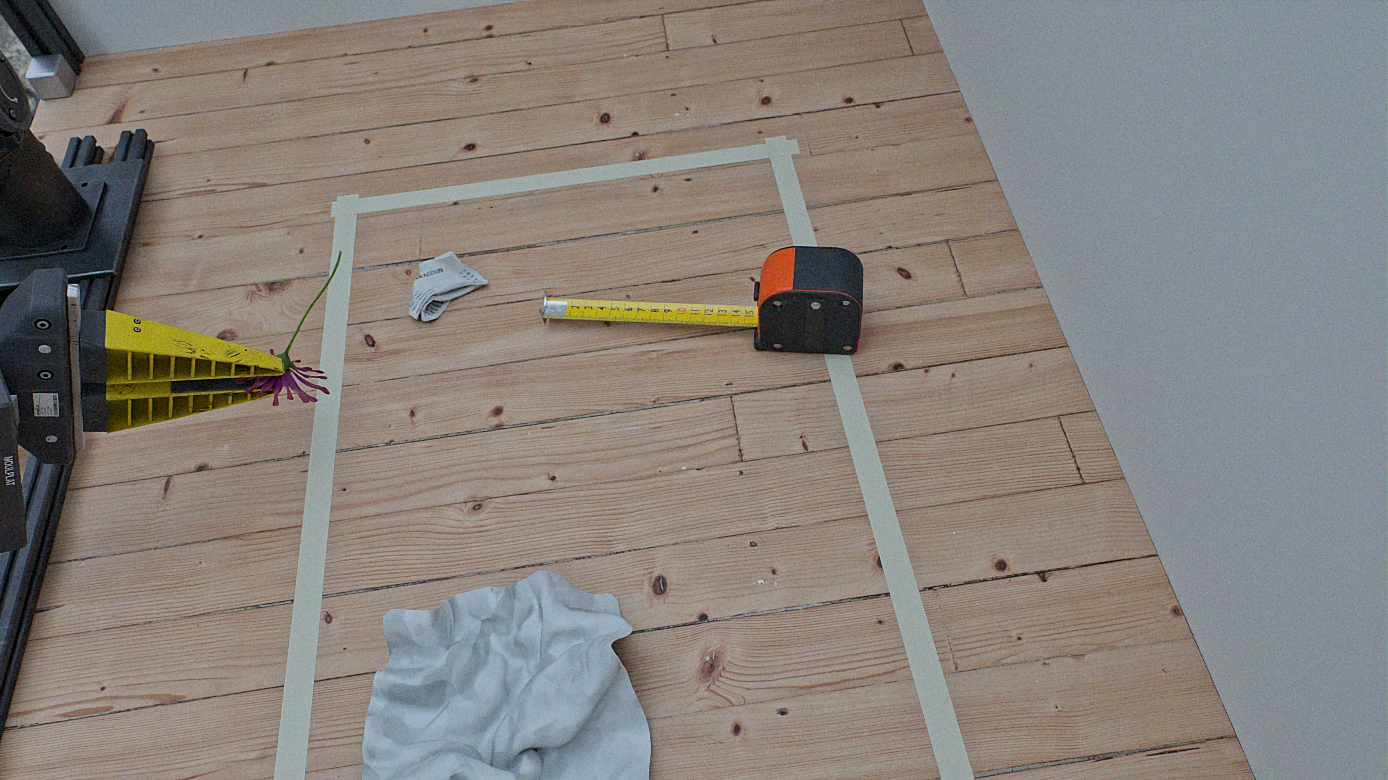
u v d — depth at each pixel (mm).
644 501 689
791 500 683
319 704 623
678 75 938
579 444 718
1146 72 573
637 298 790
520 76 951
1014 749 584
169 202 882
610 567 663
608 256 817
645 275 803
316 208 868
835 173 854
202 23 992
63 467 723
